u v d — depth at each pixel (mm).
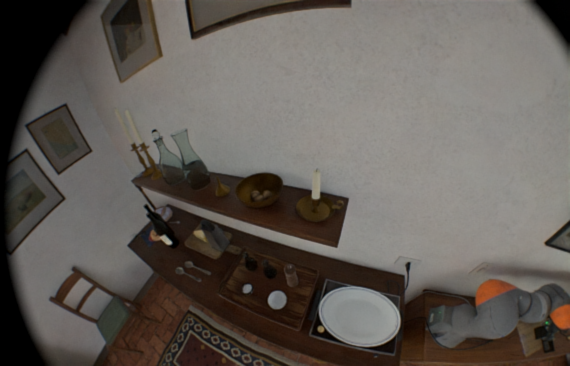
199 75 388
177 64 366
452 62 212
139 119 595
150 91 461
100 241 902
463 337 496
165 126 583
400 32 213
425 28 189
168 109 511
